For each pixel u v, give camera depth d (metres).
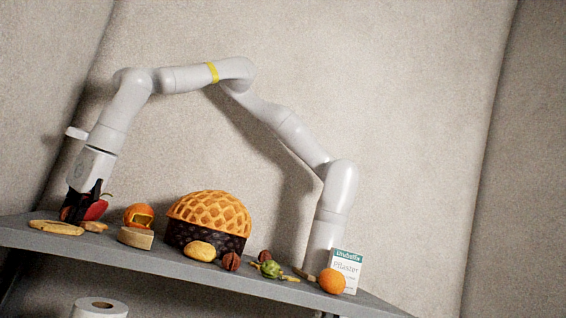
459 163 1.376
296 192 1.201
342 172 0.985
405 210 1.298
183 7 1.170
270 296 0.726
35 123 0.822
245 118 1.183
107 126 0.828
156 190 1.089
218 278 0.704
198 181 1.123
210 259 0.769
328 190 0.982
